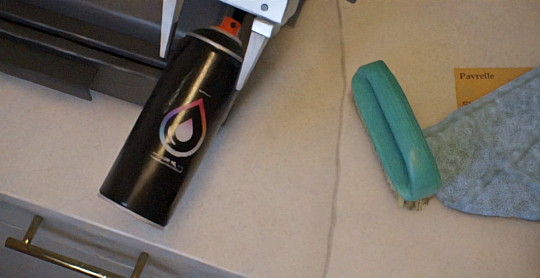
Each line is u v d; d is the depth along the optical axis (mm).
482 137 1044
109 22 985
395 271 992
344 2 1127
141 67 994
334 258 998
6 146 1054
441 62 1092
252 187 1032
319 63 1093
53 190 1032
